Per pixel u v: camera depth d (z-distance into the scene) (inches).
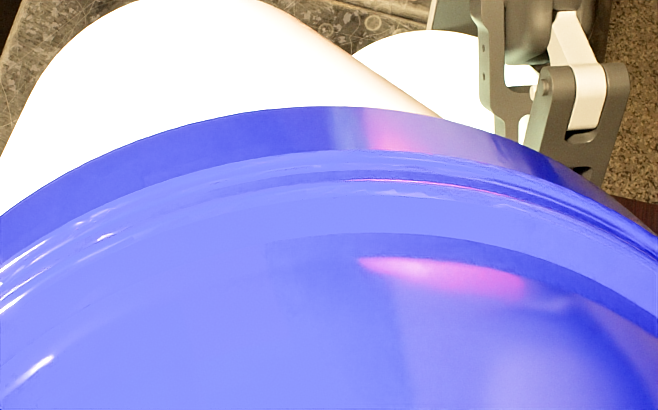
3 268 3.57
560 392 3.09
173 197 3.58
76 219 3.58
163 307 3.32
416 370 3.05
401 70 21.25
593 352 3.26
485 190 3.61
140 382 3.12
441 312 3.22
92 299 3.49
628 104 66.61
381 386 3.00
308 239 3.50
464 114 20.02
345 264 3.36
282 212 3.50
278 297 3.26
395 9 24.70
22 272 3.57
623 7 68.87
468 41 21.20
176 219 3.47
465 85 20.60
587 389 3.13
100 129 5.00
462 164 3.68
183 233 3.48
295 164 3.61
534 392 3.06
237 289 3.31
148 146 3.94
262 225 3.50
